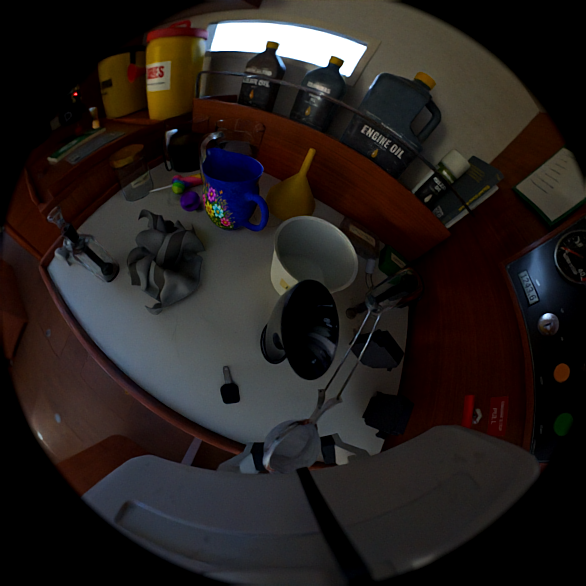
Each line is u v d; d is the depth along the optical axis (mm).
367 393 255
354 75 213
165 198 265
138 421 526
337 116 340
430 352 284
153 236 190
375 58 151
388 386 275
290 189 304
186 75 161
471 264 263
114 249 188
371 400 247
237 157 217
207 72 156
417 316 374
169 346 183
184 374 177
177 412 152
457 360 214
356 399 245
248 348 225
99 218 185
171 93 186
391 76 131
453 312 272
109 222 195
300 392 223
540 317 77
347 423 222
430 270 396
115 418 453
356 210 404
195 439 433
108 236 188
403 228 383
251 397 198
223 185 184
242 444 162
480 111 129
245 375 208
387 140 253
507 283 145
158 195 261
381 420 195
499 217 199
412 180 411
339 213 432
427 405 219
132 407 547
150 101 178
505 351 131
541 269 86
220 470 55
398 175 316
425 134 224
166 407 146
